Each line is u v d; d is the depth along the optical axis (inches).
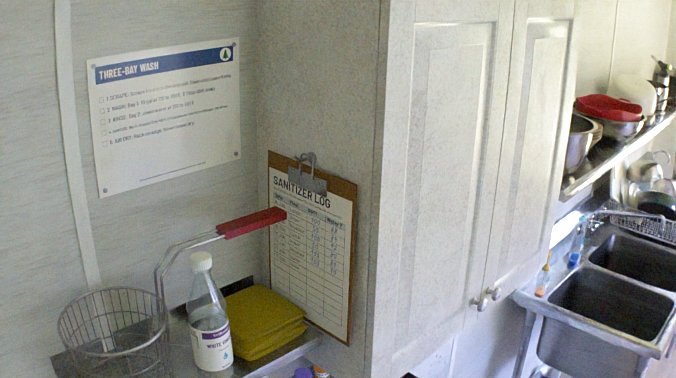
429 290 43.56
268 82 40.46
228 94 39.79
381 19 32.25
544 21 47.47
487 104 43.07
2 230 28.73
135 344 37.77
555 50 50.02
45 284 31.83
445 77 37.62
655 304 88.83
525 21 44.15
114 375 33.98
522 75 46.62
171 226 38.96
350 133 35.98
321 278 40.42
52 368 33.12
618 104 88.50
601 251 107.25
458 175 42.18
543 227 59.08
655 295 88.59
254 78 41.33
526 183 52.16
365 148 35.39
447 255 44.18
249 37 39.93
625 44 105.93
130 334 36.12
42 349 32.29
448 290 45.97
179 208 39.14
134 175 35.49
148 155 35.98
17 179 28.97
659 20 125.03
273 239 43.41
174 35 35.19
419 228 40.03
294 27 37.29
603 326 77.49
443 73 37.33
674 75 125.60
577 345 83.38
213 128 39.57
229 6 37.84
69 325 33.79
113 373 34.36
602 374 81.07
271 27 38.91
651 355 72.02
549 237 60.96
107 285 35.73
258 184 44.20
